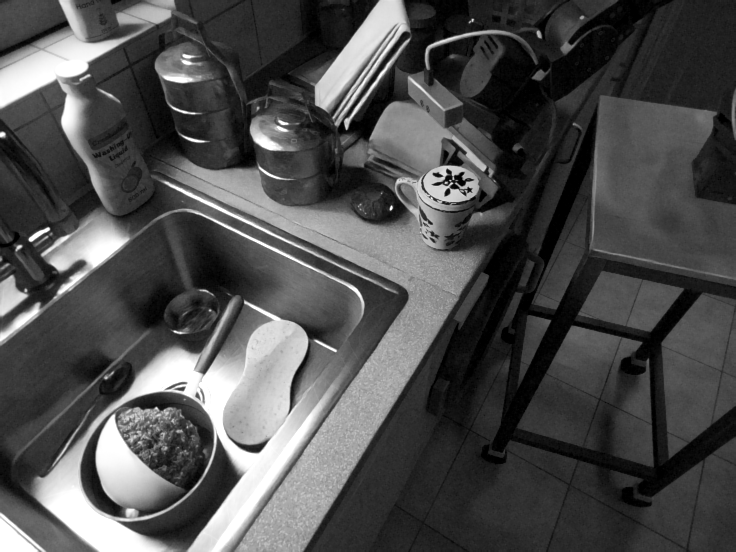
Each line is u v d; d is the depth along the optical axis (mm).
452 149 742
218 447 692
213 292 946
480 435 1546
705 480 1471
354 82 896
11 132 448
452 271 757
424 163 837
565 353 1725
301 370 846
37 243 706
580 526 1392
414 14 1026
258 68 1100
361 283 739
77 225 520
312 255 773
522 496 1438
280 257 786
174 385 827
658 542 1371
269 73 1098
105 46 805
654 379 1439
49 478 738
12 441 744
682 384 1657
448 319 715
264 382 815
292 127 772
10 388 711
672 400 1622
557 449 1315
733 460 1507
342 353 667
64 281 740
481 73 620
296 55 1145
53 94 756
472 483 1459
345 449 591
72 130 697
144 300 860
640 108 1037
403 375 650
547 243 1366
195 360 857
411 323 699
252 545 529
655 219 841
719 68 2057
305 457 585
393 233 805
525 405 1200
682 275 791
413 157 843
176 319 899
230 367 849
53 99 759
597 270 829
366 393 634
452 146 742
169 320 876
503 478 1468
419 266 763
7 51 807
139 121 901
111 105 719
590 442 1536
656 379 1439
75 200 848
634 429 1562
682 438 1546
